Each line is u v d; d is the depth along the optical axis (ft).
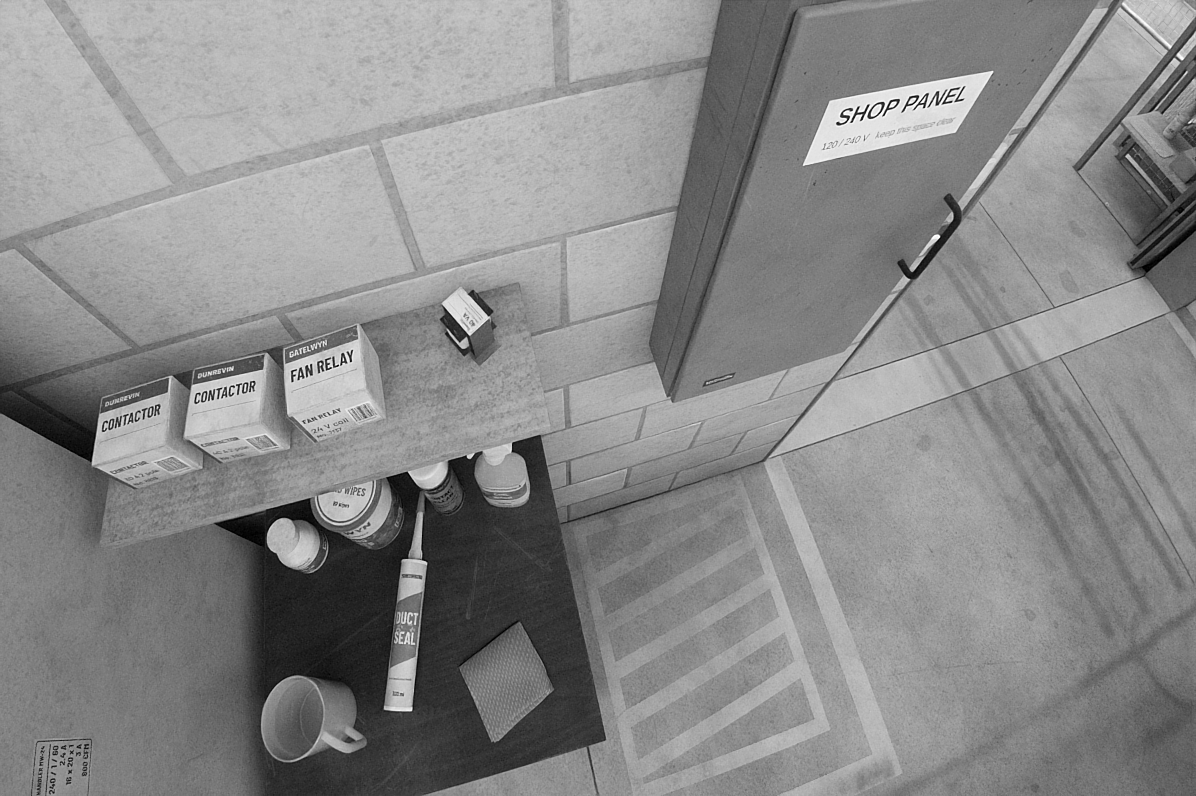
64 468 2.038
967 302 7.324
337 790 2.648
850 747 4.997
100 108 1.346
